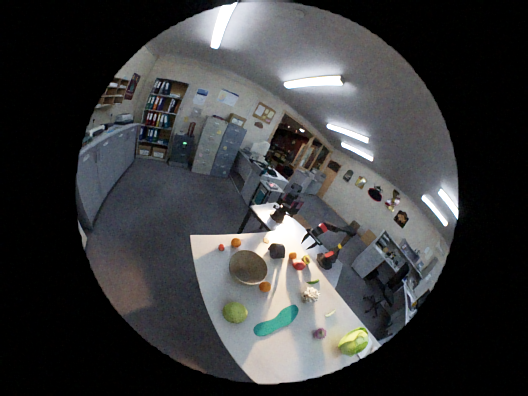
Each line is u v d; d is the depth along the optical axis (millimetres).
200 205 1817
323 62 800
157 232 1014
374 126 1438
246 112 2843
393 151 1552
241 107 2697
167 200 1486
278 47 804
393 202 3066
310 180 4853
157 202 1334
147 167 1729
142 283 473
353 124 1987
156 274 652
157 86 1139
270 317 365
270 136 3610
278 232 980
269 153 6409
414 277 774
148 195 1304
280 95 2659
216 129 2244
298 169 5116
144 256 694
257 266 555
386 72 331
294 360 146
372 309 970
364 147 2688
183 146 2180
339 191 5217
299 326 340
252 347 201
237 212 2149
